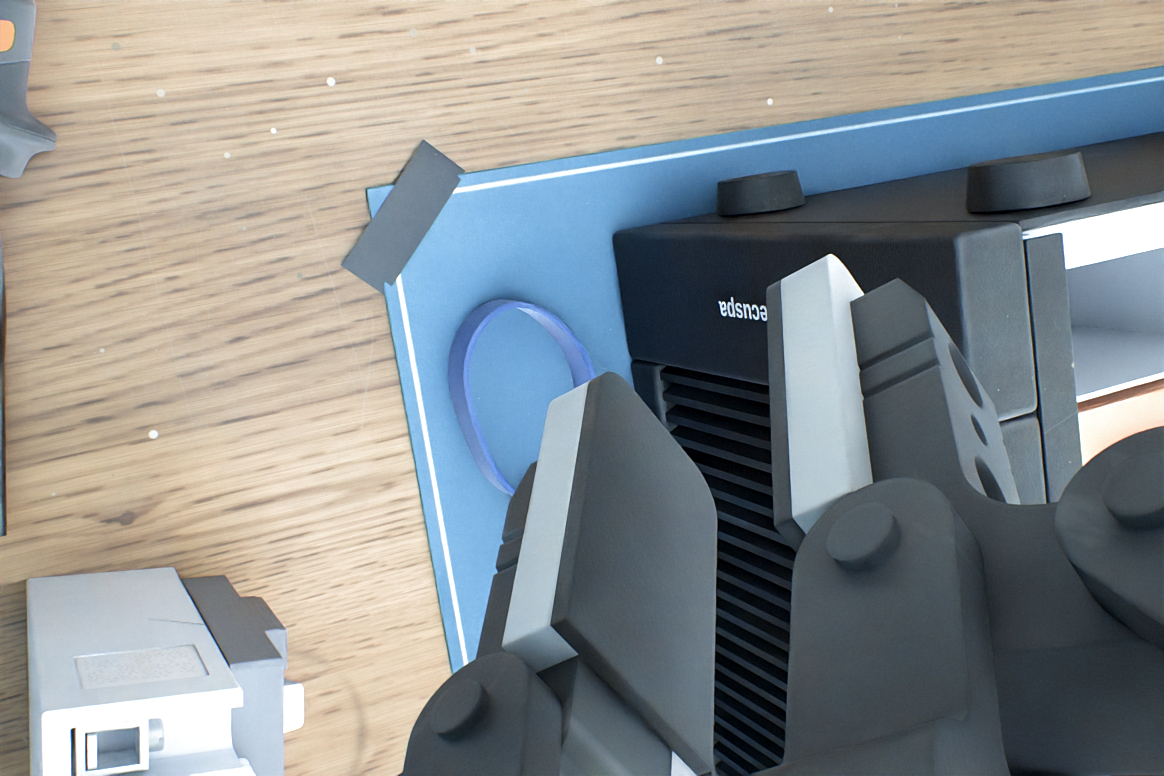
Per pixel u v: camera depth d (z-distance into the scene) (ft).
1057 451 1.120
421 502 1.575
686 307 1.494
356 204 1.506
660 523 0.423
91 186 1.383
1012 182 1.157
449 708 0.333
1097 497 0.261
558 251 1.612
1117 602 0.245
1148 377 1.265
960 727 0.234
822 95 1.762
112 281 1.401
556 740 0.327
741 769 1.631
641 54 1.641
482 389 1.587
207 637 1.206
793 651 0.281
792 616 0.289
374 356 1.532
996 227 1.073
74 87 1.366
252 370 1.474
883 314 0.385
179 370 1.440
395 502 1.561
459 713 0.329
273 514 1.500
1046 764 0.292
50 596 1.328
